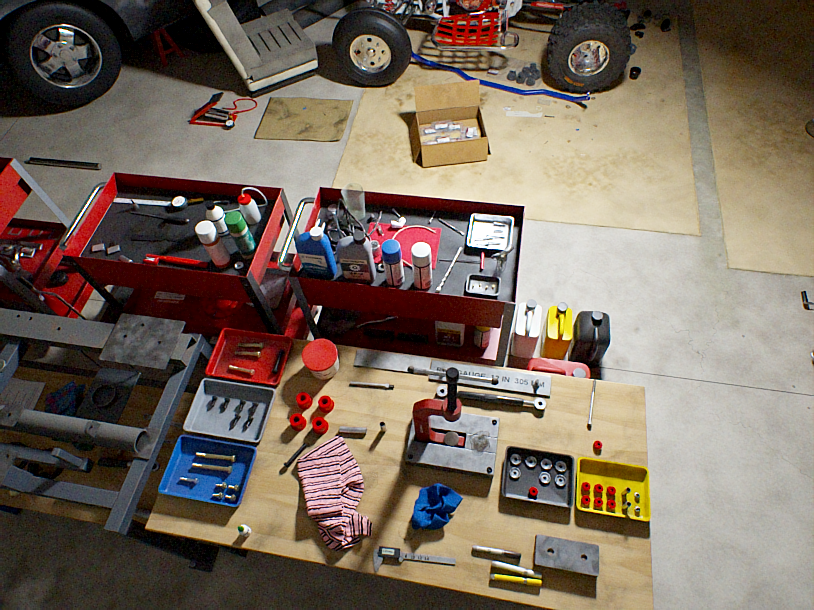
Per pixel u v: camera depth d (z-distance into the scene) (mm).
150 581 2288
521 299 2882
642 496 1631
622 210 3139
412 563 1581
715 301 2802
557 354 2618
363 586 2227
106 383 2082
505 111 3634
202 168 3547
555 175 3311
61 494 1746
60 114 3928
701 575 2170
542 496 1650
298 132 3654
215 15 3312
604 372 2640
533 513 1630
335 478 1709
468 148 3336
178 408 2454
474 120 3515
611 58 3431
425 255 1787
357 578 2243
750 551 2203
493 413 1798
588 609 1493
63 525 2429
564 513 1624
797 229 2993
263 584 2254
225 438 1812
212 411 1862
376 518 1651
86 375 2585
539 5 3729
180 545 2061
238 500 1671
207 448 1795
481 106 3675
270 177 3465
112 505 1718
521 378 1846
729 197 3138
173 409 1899
